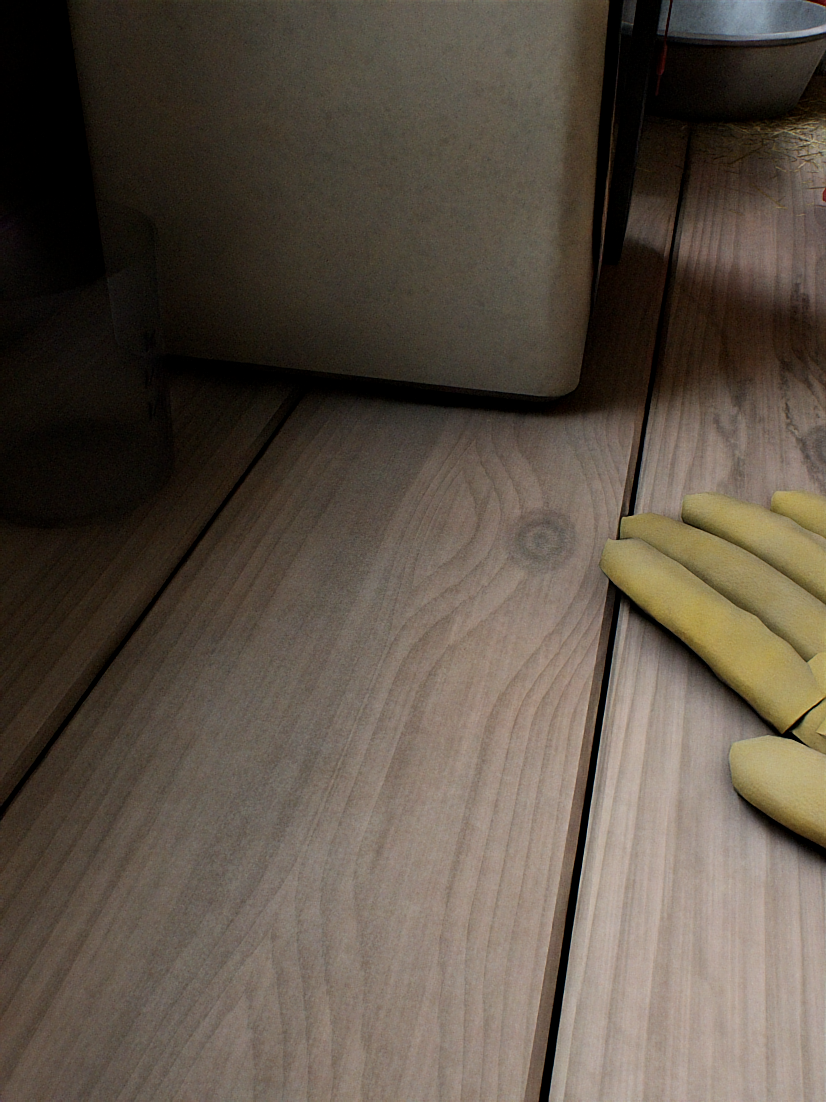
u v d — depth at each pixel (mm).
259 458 375
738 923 223
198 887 228
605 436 386
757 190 619
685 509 328
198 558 324
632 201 601
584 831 269
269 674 282
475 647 292
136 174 368
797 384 422
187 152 359
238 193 364
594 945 218
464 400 408
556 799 249
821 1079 197
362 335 388
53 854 235
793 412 403
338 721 268
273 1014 205
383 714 271
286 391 414
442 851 236
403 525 339
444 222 354
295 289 383
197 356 411
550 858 235
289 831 240
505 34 314
